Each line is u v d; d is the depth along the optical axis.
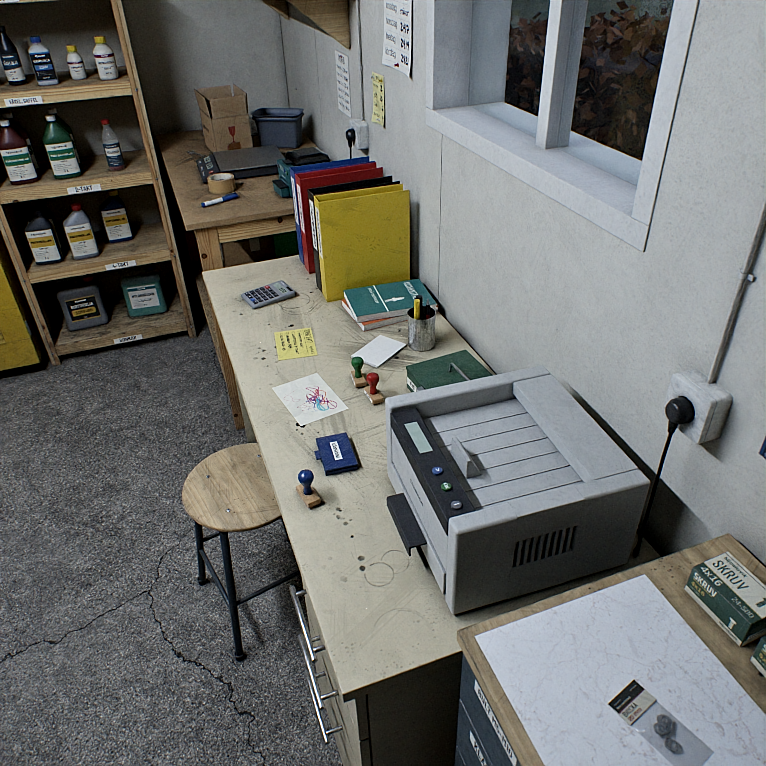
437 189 1.801
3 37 2.509
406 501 1.236
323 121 2.727
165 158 2.768
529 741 0.771
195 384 2.980
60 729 1.720
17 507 2.380
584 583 1.151
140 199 3.242
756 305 0.895
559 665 0.846
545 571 1.108
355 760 1.258
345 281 1.993
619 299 1.168
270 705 1.757
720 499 1.043
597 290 1.223
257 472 1.797
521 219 1.421
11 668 1.865
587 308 1.266
